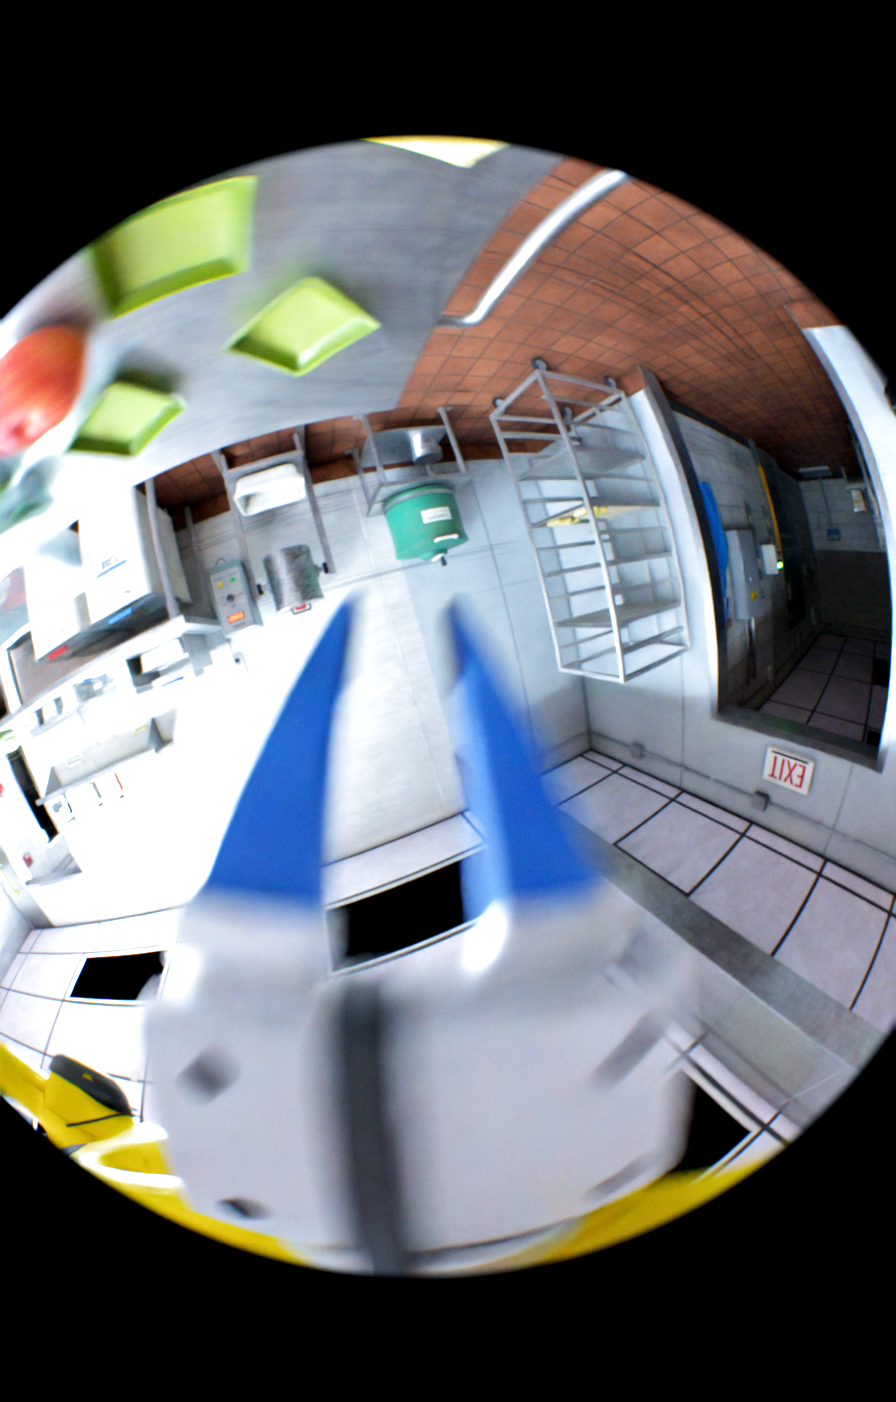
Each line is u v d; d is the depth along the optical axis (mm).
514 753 81
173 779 1858
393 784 2498
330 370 220
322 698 85
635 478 1352
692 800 1879
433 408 1542
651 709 2159
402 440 1650
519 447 2247
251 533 1884
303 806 68
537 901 60
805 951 576
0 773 1971
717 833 1523
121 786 1729
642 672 1534
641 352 897
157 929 1885
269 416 264
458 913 1754
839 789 819
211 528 1793
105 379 95
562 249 325
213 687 2006
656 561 1696
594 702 2771
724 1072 381
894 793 452
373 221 52
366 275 106
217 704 2034
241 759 2146
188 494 1567
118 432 159
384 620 2253
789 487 2196
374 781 2451
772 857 1140
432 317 169
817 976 423
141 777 1787
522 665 2617
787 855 1079
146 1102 486
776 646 2237
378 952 1600
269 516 1894
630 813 2037
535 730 2769
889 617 1538
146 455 221
